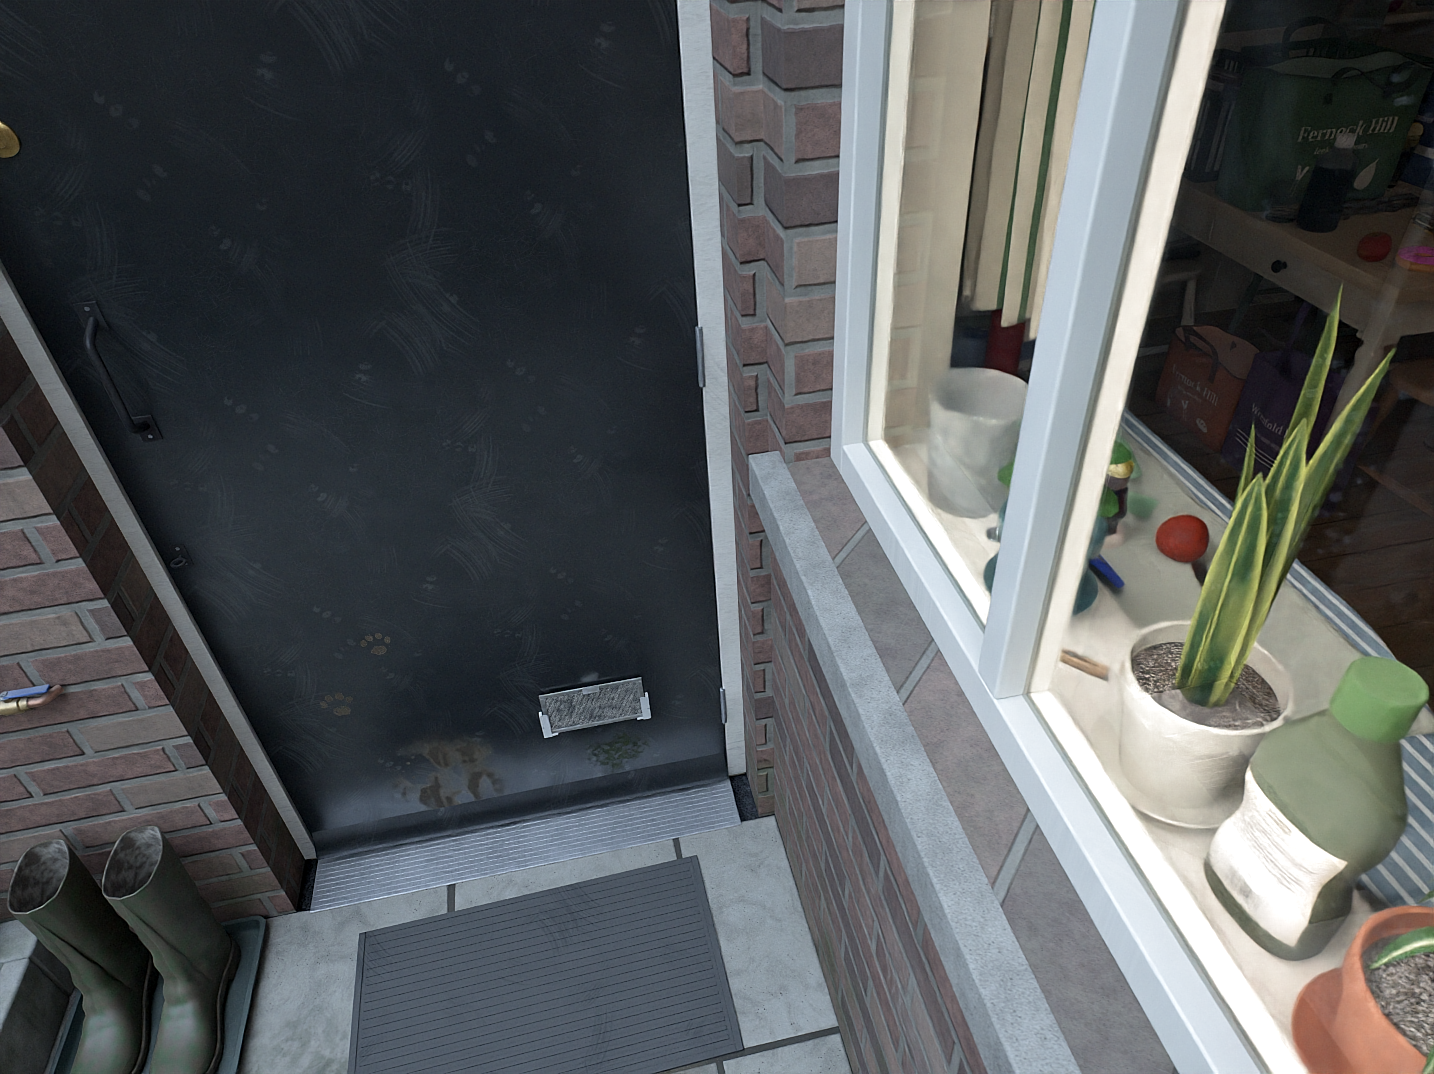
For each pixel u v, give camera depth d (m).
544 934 1.760
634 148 1.220
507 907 1.811
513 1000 1.664
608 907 1.800
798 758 1.571
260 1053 1.617
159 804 1.581
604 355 1.387
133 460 1.337
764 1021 1.618
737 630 1.778
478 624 1.648
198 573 1.471
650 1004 1.648
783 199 1.075
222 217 1.170
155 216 1.154
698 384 1.449
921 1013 1.055
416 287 1.271
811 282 1.140
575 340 1.364
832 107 1.020
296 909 1.832
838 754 1.262
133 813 1.582
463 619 1.635
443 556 1.546
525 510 1.524
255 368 1.293
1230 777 0.783
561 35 1.125
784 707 1.626
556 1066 1.573
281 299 1.244
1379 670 0.593
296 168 1.153
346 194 1.183
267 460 1.379
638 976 1.687
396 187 1.190
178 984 1.603
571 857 1.891
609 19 1.125
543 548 1.577
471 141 1.175
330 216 1.194
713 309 1.372
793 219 1.087
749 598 1.591
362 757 1.788
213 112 1.100
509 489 1.494
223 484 1.388
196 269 1.200
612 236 1.283
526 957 1.728
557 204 1.243
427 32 1.095
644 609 1.706
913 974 1.062
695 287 1.357
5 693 1.354
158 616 1.466
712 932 1.747
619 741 1.909
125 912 1.493
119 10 1.024
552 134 1.189
